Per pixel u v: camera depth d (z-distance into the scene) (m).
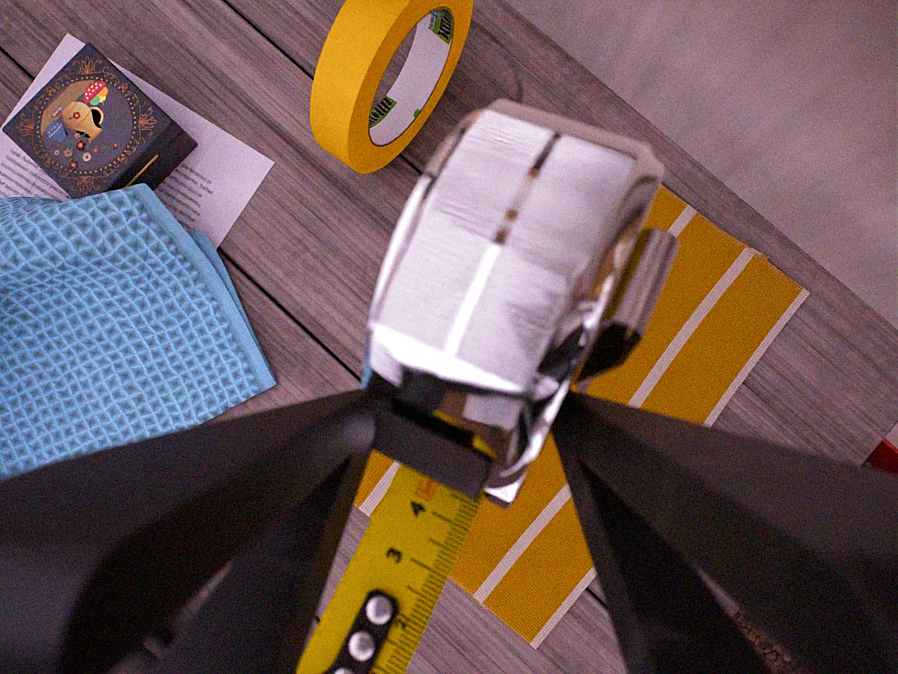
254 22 0.359
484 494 0.112
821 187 0.366
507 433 0.071
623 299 0.075
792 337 0.336
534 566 0.326
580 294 0.068
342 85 0.250
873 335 0.335
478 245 0.068
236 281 0.345
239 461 0.058
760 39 0.312
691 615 0.071
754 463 0.057
